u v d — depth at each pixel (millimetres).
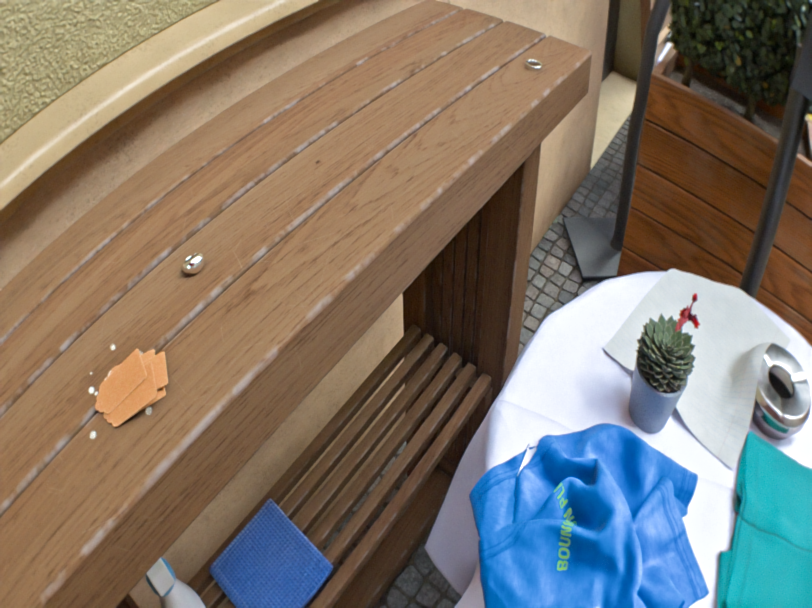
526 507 496
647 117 1108
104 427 337
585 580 442
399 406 975
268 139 579
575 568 449
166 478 324
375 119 595
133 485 309
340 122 601
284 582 758
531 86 650
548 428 569
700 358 619
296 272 434
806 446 513
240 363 374
